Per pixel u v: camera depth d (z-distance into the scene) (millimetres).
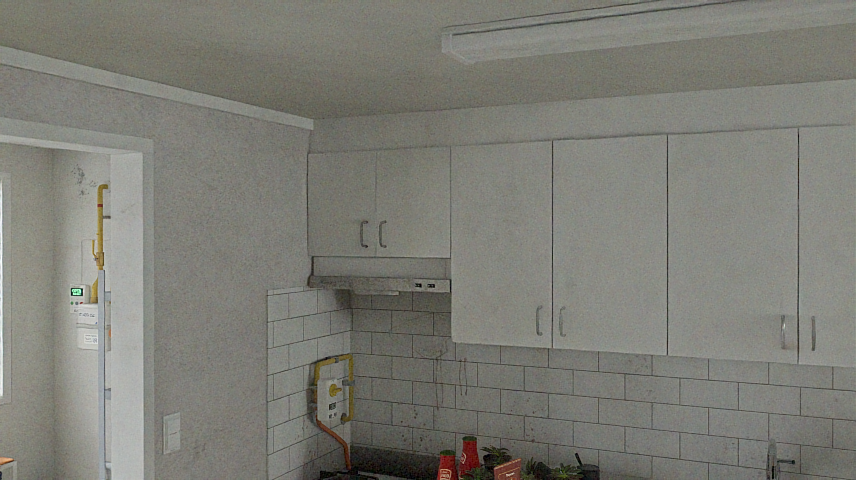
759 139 2402
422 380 3257
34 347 4114
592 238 2626
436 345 3229
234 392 2712
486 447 3036
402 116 2955
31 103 1985
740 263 2427
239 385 2736
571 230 2656
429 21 1681
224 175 2663
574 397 2980
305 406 3092
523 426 3068
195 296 2533
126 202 2345
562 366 3000
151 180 2348
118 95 2242
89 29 1744
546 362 3027
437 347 3227
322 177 3086
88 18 1655
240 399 2741
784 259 2373
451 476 2613
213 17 1648
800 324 2355
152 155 2351
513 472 2557
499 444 3112
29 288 4086
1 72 1909
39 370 4141
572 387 2983
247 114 2748
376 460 3349
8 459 3586
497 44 1683
